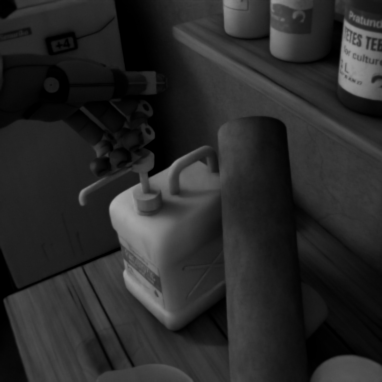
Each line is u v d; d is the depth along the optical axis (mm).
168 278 759
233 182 704
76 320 864
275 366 620
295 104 586
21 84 533
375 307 843
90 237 1662
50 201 1519
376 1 471
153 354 800
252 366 627
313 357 775
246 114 1135
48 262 1629
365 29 491
